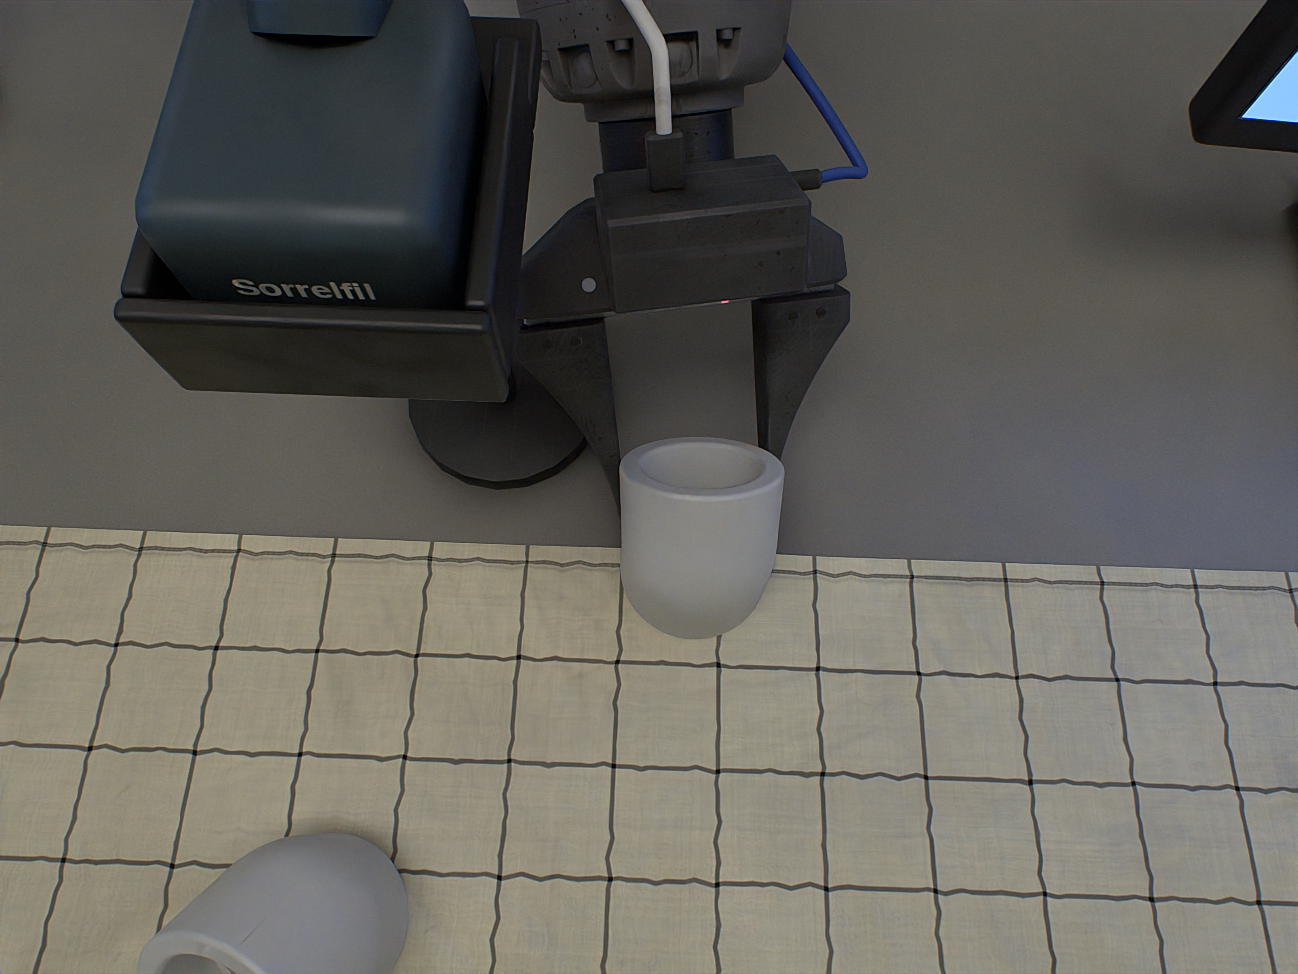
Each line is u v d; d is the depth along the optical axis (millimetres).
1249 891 391
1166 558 447
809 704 417
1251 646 431
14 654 419
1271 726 417
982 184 530
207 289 191
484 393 212
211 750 405
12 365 475
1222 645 431
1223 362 489
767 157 310
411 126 180
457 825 395
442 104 185
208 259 181
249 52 186
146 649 421
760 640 428
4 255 500
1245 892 391
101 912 380
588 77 313
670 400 474
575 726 412
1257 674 426
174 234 175
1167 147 542
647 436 467
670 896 387
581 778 403
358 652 422
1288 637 433
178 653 420
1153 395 480
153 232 175
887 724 415
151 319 187
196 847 390
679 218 276
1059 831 398
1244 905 389
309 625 426
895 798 403
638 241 279
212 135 178
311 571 436
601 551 442
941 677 423
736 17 299
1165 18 581
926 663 425
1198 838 398
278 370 205
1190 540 451
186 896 383
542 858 391
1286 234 520
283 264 181
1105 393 480
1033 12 581
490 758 406
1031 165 535
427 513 449
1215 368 487
